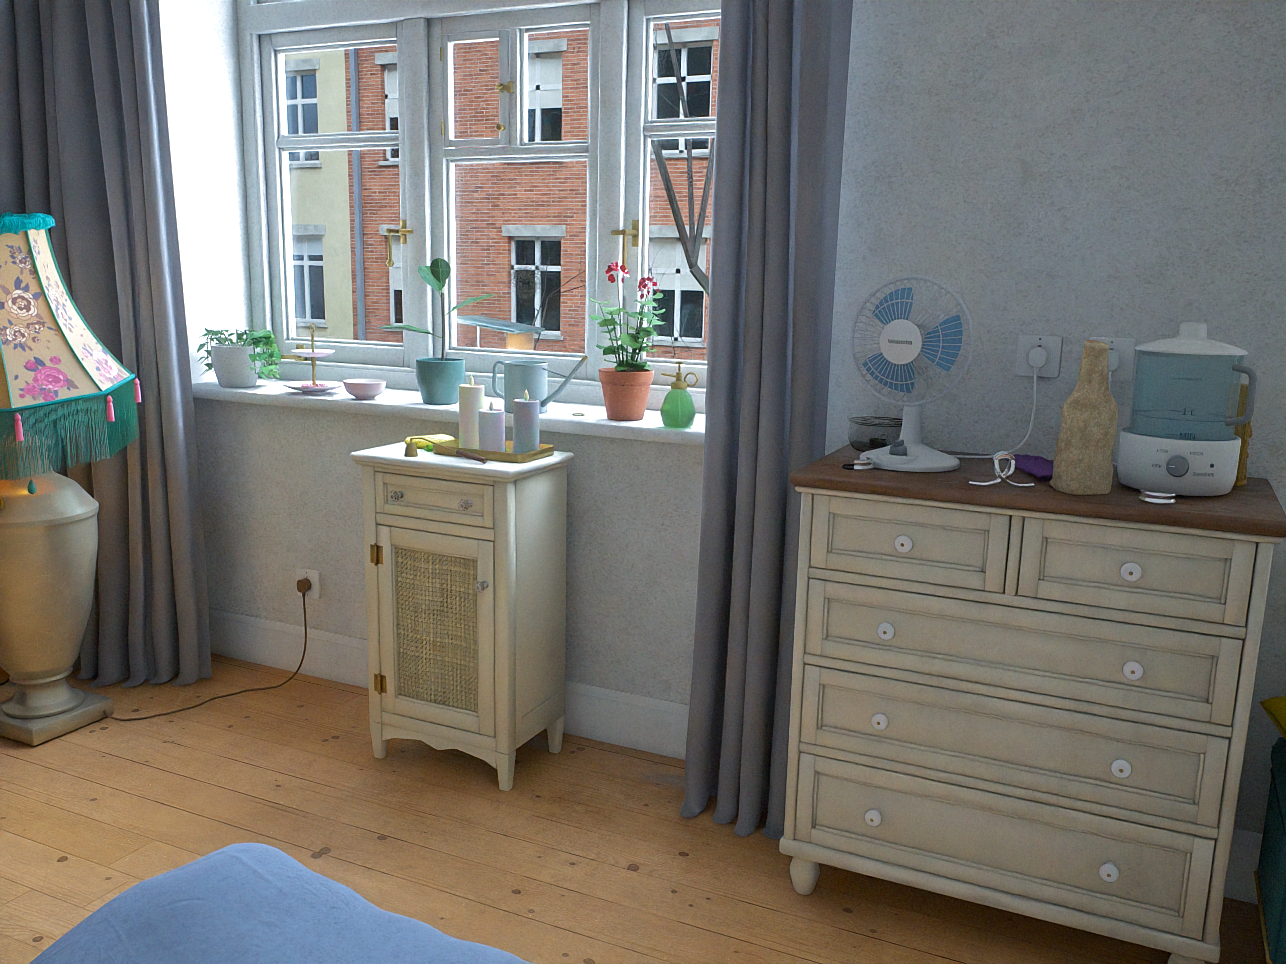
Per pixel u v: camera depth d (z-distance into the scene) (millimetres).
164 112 2866
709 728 2394
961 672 1883
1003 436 2191
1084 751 1824
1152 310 2036
